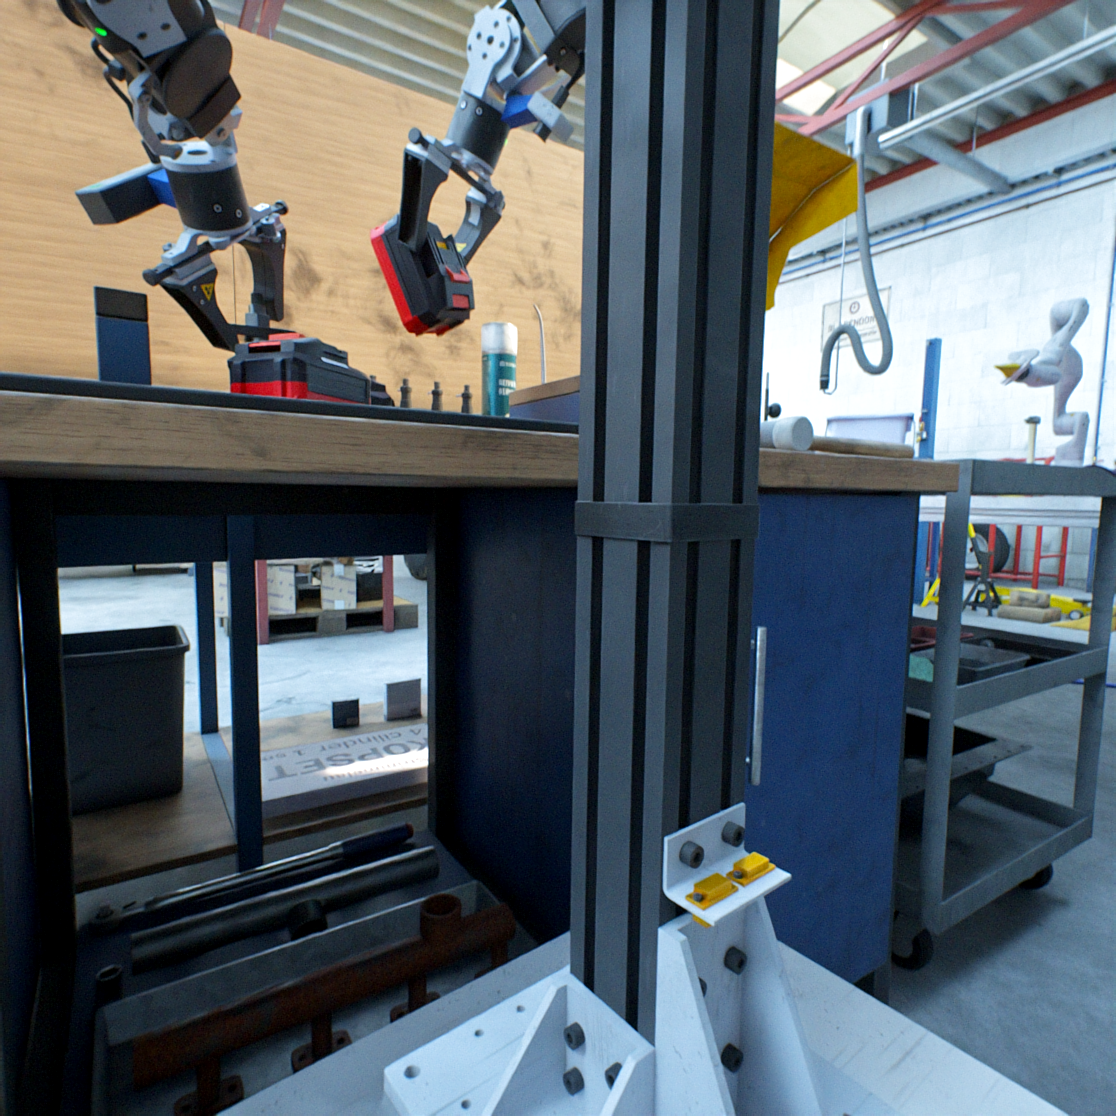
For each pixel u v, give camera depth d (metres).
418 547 1.295
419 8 5.190
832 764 0.856
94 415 0.390
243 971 0.843
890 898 0.962
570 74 0.643
